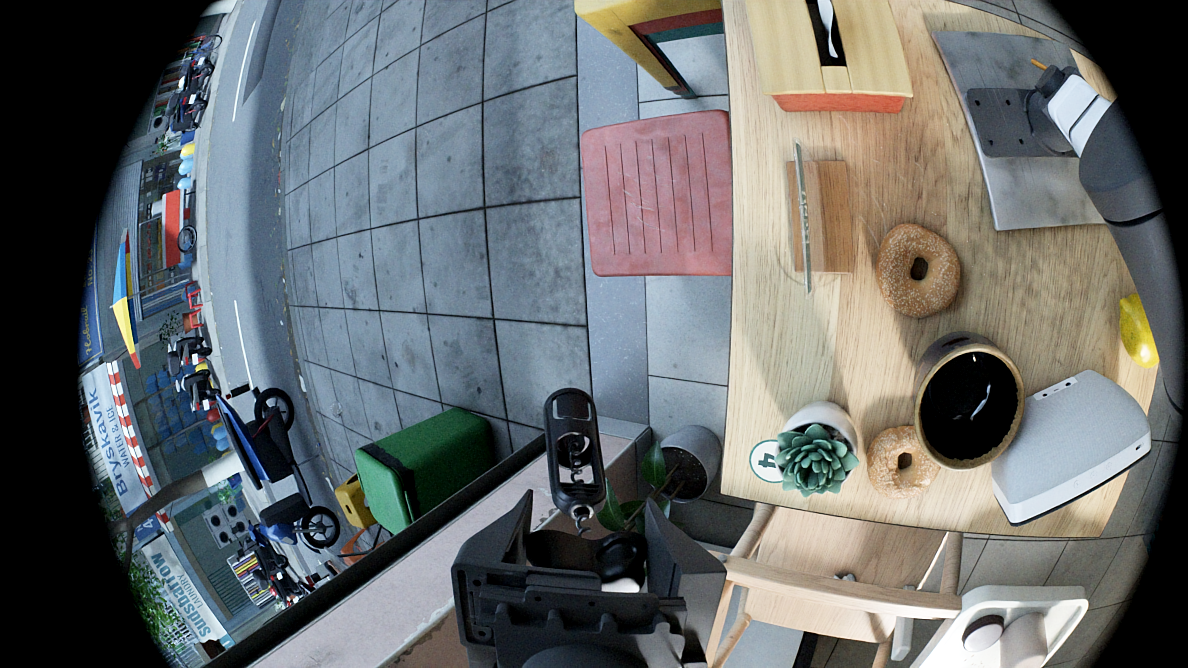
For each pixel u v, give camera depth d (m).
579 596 0.155
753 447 0.510
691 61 1.030
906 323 0.391
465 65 1.342
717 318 1.242
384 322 1.974
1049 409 0.290
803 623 0.768
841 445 0.381
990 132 0.269
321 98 1.831
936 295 0.345
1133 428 0.181
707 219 0.723
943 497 0.414
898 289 0.362
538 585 0.159
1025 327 0.324
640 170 0.747
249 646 0.494
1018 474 0.273
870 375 0.424
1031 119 0.230
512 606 0.153
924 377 0.323
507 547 0.180
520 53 1.235
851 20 0.249
